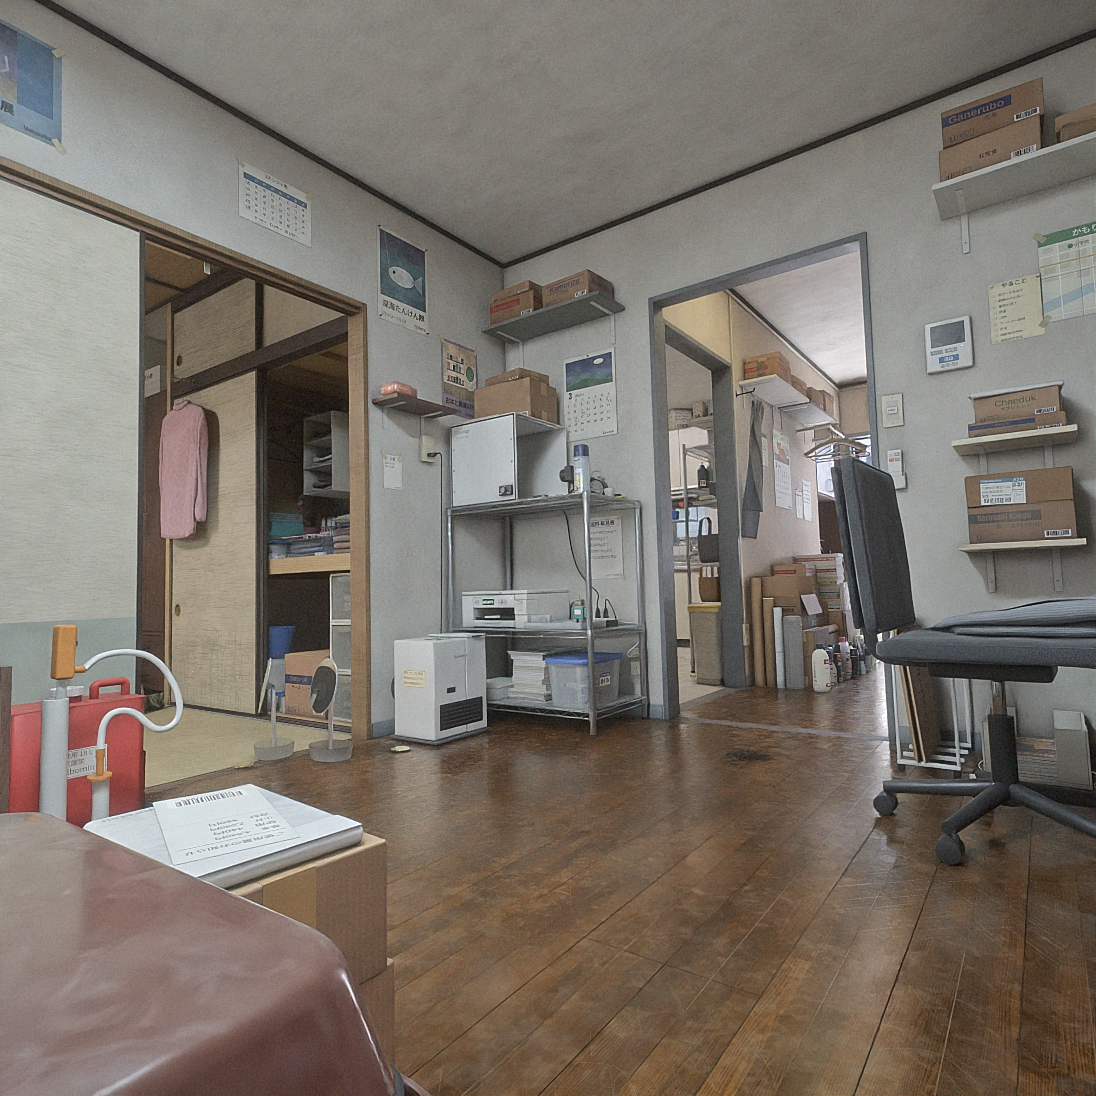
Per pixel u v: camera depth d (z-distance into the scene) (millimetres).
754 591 3951
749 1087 817
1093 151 2112
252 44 2194
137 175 2196
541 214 3215
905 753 2235
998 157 2197
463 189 2999
